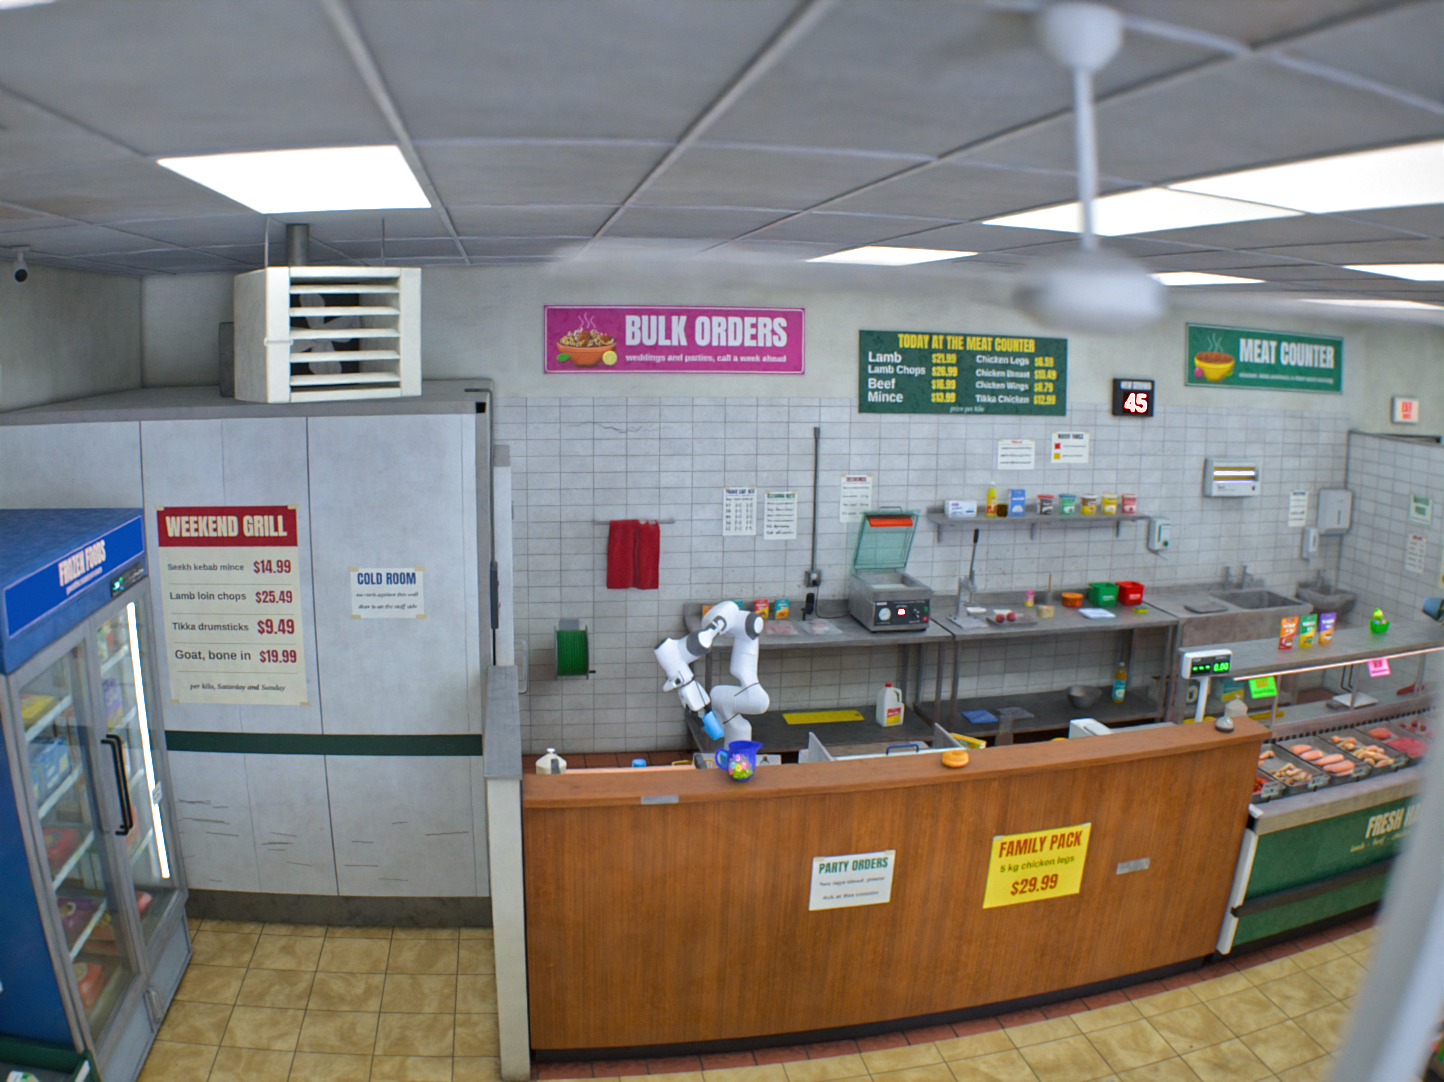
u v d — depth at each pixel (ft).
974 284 3.898
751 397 22.258
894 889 12.175
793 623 22.045
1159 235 11.873
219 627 14.749
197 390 19.387
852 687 23.340
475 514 14.844
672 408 22.140
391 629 14.967
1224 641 21.808
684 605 22.675
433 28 4.668
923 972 12.408
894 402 22.480
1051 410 22.823
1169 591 23.747
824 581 22.936
